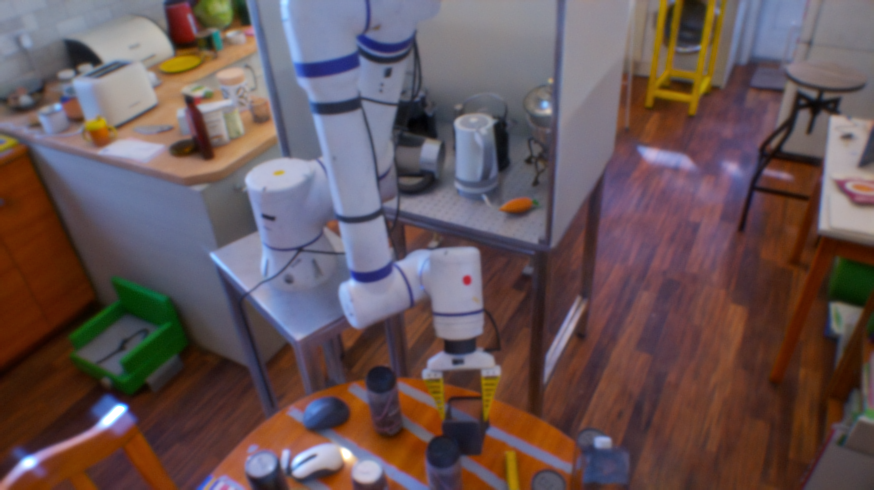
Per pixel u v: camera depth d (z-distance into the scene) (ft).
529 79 7.093
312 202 4.962
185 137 7.614
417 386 4.939
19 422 7.995
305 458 4.339
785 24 15.814
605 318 8.958
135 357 7.960
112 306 8.695
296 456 4.477
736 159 12.329
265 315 5.220
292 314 5.022
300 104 6.834
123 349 8.273
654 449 7.186
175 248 7.758
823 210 6.678
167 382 8.432
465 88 7.551
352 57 3.474
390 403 4.358
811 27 10.857
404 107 7.260
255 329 8.242
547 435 4.504
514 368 8.303
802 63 9.416
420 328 9.009
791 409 7.506
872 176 7.156
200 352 8.859
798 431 7.251
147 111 8.284
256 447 4.555
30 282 8.592
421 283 4.245
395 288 4.208
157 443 7.633
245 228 7.607
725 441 7.210
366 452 4.473
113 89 7.746
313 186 4.959
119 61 8.133
